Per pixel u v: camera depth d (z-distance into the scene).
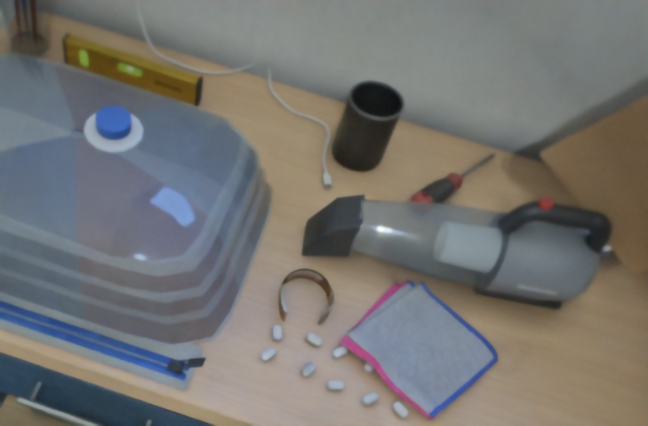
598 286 0.929
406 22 0.947
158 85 1.014
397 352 0.826
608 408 0.834
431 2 0.914
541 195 1.005
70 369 0.803
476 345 0.843
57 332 0.802
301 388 0.804
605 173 0.761
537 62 0.936
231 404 0.784
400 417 0.798
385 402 0.806
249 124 1.016
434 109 1.048
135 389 0.792
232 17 1.025
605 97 0.948
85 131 0.790
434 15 0.927
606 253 0.961
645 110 0.684
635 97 0.934
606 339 0.886
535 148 1.049
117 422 0.904
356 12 0.958
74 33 1.077
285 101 1.049
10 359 0.838
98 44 1.006
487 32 0.924
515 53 0.936
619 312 0.911
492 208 0.982
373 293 0.884
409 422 0.796
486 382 0.834
